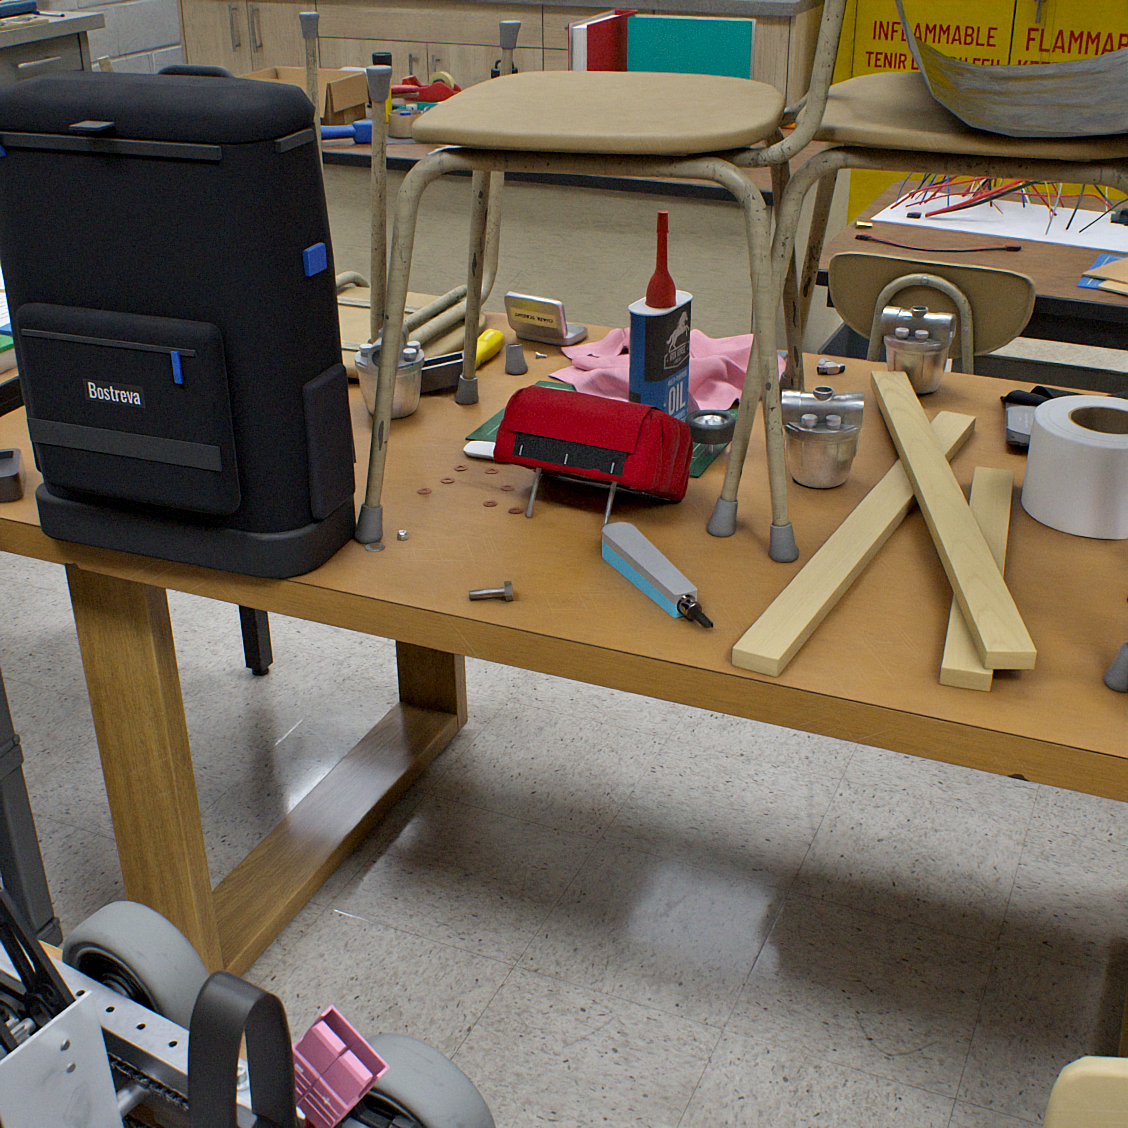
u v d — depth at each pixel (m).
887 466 1.718
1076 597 1.431
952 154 1.377
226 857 2.247
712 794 2.385
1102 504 1.525
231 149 1.288
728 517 1.548
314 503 1.458
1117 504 1.523
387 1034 0.803
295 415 1.409
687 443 1.596
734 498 1.548
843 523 1.539
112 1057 0.817
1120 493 1.517
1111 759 1.194
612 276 3.170
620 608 1.418
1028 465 1.594
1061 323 2.357
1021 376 2.912
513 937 2.084
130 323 1.366
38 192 1.374
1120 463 1.502
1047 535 1.553
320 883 2.158
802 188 1.425
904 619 1.395
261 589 1.497
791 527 1.495
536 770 2.448
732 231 3.016
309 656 2.782
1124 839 2.267
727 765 2.456
